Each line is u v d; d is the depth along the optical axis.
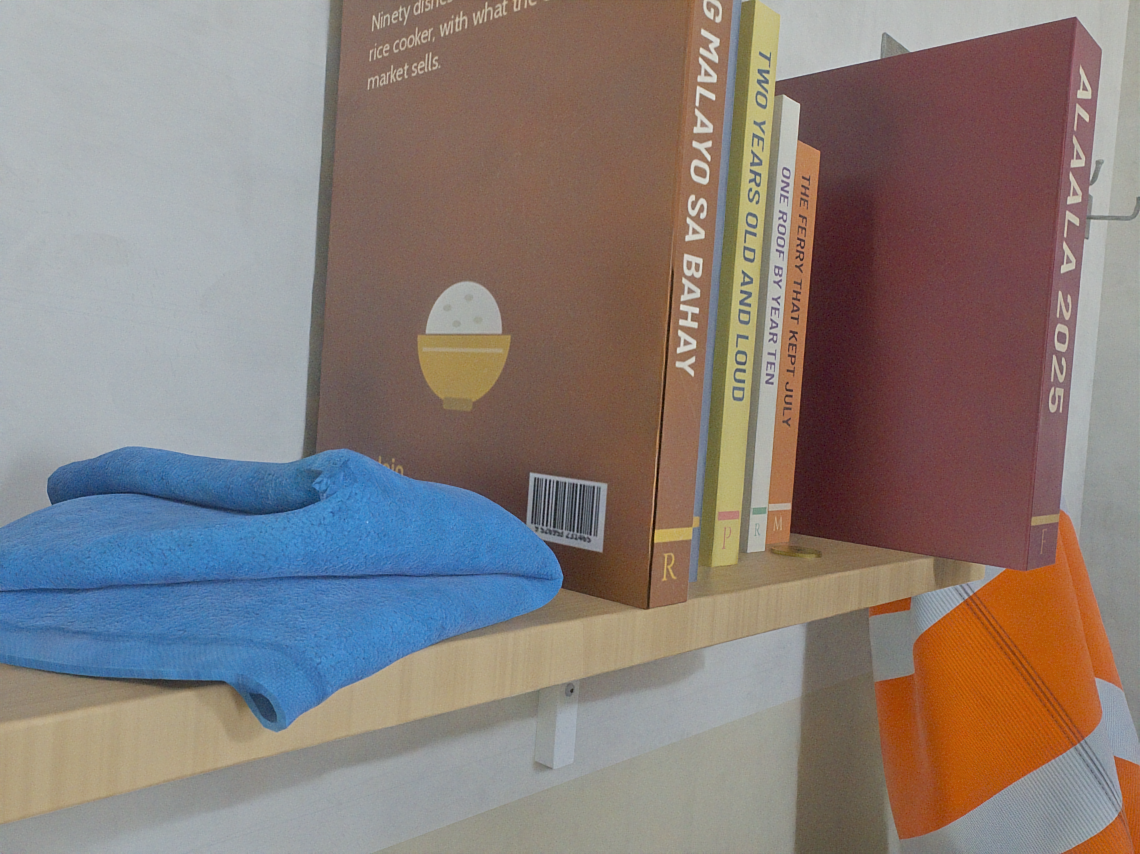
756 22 0.364
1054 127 0.420
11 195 0.328
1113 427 1.344
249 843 0.415
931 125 0.458
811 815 0.811
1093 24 1.232
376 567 0.216
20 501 0.337
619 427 0.291
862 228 0.481
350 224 0.396
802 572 0.375
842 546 0.464
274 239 0.402
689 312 0.288
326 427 0.405
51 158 0.336
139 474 0.259
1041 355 0.421
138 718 0.174
